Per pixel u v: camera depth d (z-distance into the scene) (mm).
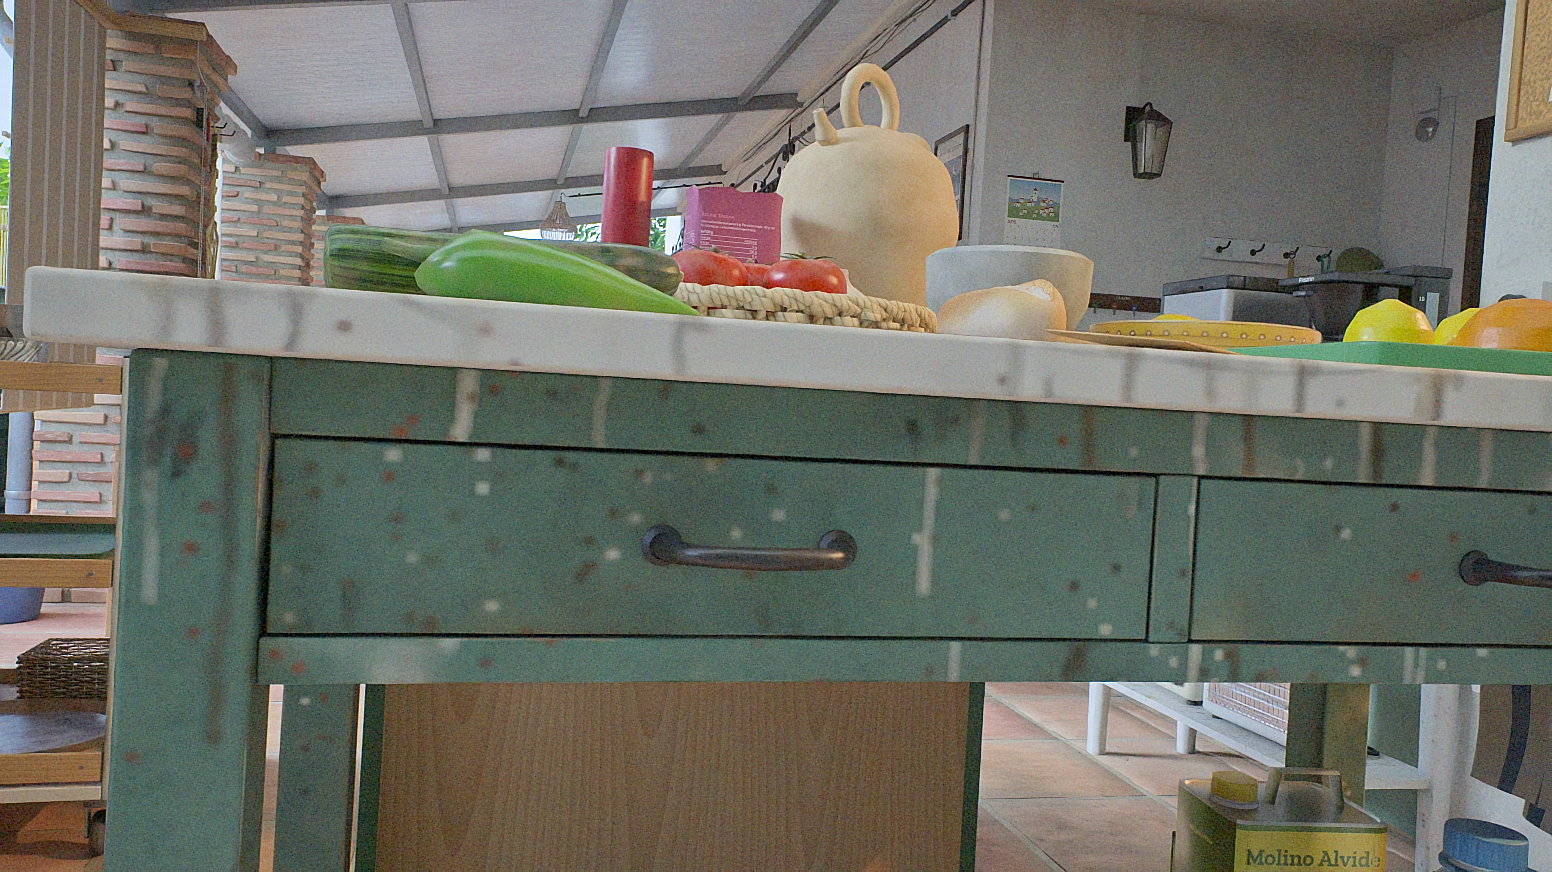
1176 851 1134
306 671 540
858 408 597
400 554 547
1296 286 2327
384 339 504
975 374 568
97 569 1943
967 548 614
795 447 590
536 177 9221
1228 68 4791
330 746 968
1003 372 571
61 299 475
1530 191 2154
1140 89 4703
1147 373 589
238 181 6382
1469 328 772
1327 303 2254
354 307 500
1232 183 4817
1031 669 625
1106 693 2914
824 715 1177
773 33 5840
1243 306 2437
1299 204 4893
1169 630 643
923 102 5253
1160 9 4637
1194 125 4766
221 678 522
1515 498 692
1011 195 4583
